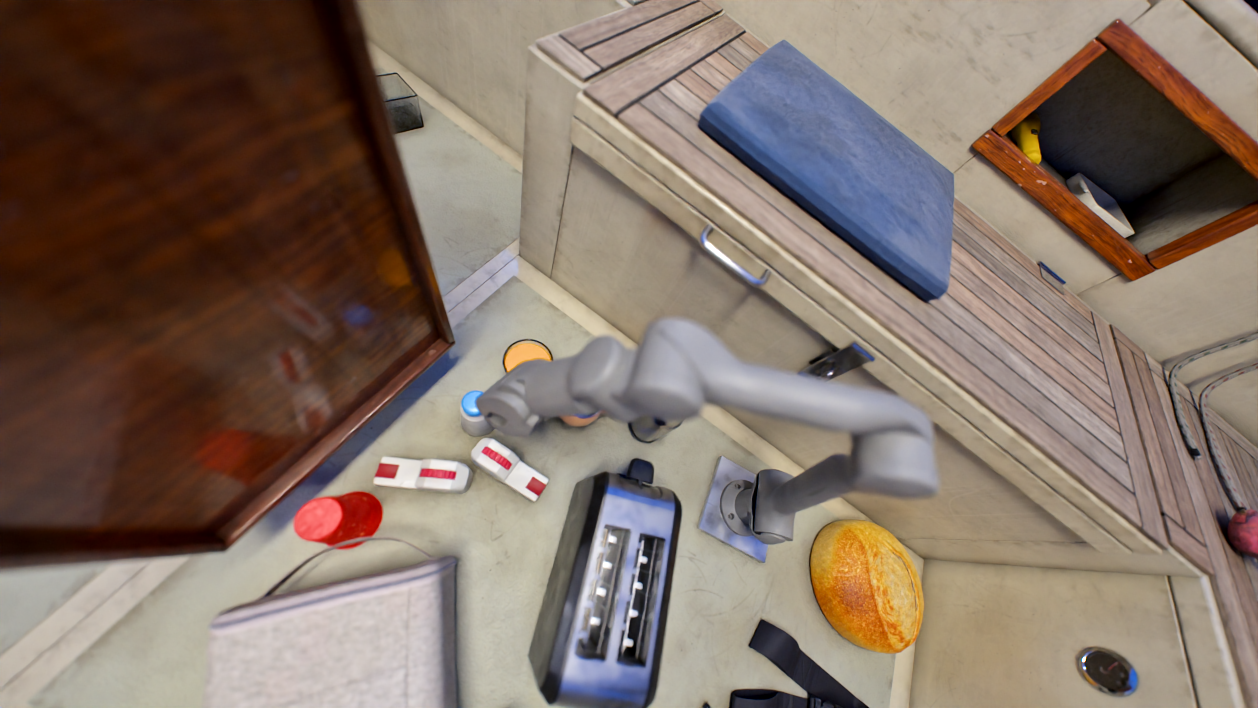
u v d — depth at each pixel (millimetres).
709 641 619
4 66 131
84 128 156
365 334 410
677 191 469
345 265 328
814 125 504
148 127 173
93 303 195
